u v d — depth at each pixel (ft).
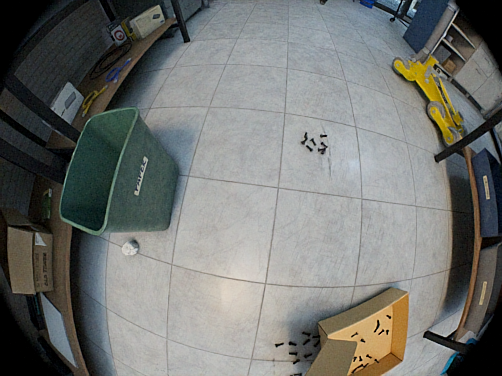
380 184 1.799
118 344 1.249
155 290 1.530
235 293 1.533
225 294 1.531
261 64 2.385
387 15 4.269
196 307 1.487
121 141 1.420
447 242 1.498
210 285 1.558
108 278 1.541
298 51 2.508
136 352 1.242
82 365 0.560
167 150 1.984
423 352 0.948
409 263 1.499
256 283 1.559
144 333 1.353
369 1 3.887
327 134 1.991
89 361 0.993
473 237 1.421
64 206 0.845
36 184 1.240
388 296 1.288
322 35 2.753
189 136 2.026
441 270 1.389
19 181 1.016
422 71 1.904
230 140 1.989
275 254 1.636
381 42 2.898
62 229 1.070
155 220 1.410
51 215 1.111
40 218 1.098
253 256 1.636
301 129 2.013
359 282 1.502
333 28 2.921
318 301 1.476
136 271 1.585
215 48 2.585
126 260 1.618
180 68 2.447
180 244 1.678
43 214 1.062
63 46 1.094
